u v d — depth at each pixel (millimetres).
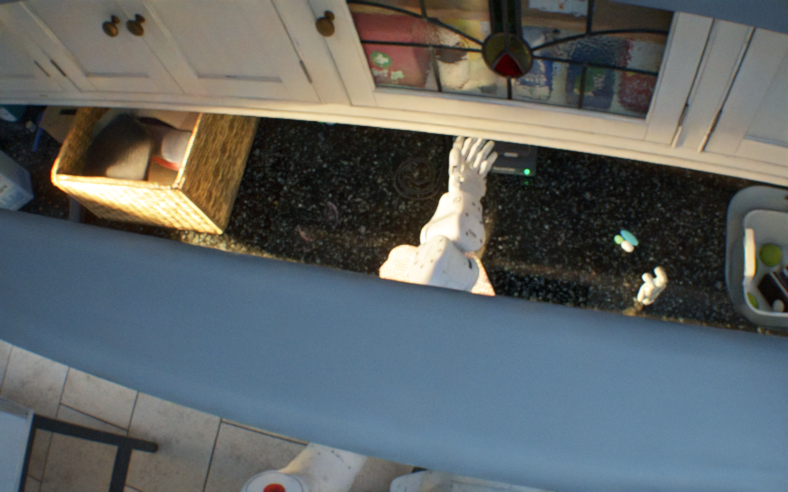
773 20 151
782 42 717
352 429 72
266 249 1528
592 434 66
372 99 1144
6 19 1087
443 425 69
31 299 85
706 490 61
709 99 888
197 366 77
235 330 78
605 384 67
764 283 1425
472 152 1297
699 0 155
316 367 74
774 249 1437
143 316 81
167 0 984
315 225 1528
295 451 2229
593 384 68
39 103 1434
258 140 1651
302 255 1505
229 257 83
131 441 2137
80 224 91
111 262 85
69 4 1031
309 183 1574
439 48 973
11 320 85
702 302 1292
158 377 78
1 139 1879
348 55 1030
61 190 1729
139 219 1587
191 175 1391
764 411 62
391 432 70
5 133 1885
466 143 1292
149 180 1559
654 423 65
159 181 1557
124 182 1367
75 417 2425
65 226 90
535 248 1410
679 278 1322
